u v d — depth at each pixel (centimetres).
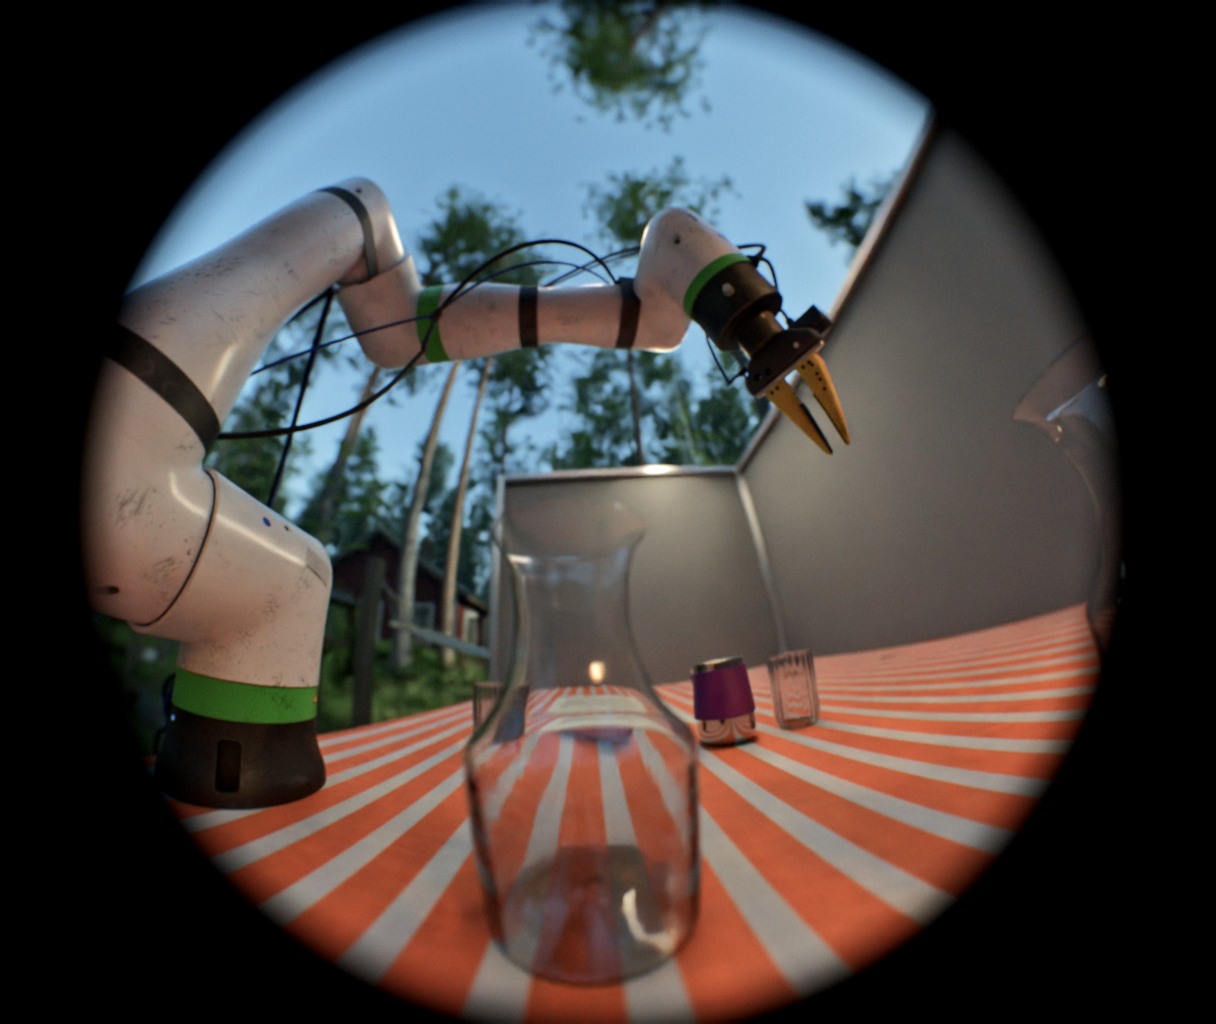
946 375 45.3
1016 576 32.2
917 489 58.5
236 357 12.5
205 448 11.9
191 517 10.4
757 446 141.6
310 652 19.8
